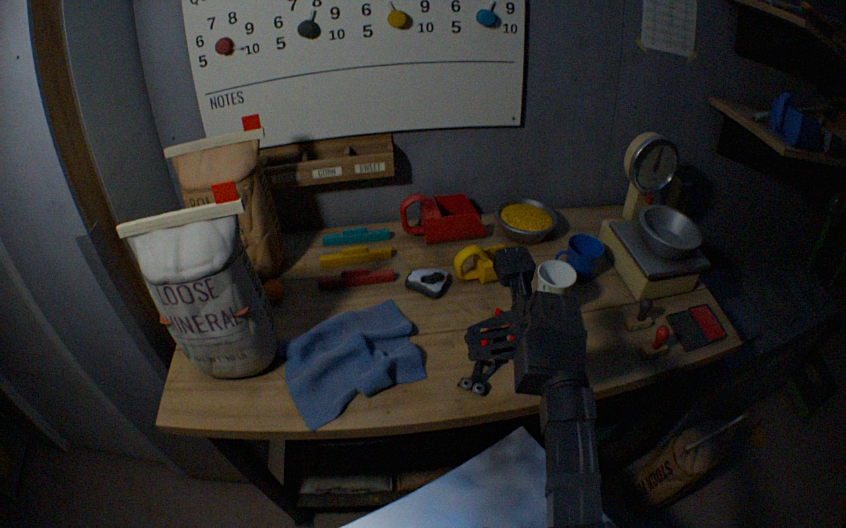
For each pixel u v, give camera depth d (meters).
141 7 0.648
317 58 0.816
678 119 0.991
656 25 0.801
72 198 0.536
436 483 0.667
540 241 1.016
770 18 0.599
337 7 0.744
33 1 0.294
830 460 0.925
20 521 0.844
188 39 0.724
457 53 0.842
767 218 1.296
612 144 1.040
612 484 1.285
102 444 1.303
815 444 1.055
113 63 0.620
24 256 0.585
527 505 0.615
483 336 0.512
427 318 0.846
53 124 0.453
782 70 0.838
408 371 0.738
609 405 1.258
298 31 0.749
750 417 1.346
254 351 0.681
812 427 1.141
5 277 0.676
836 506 0.690
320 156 0.984
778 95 0.908
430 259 0.991
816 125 0.619
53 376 0.965
